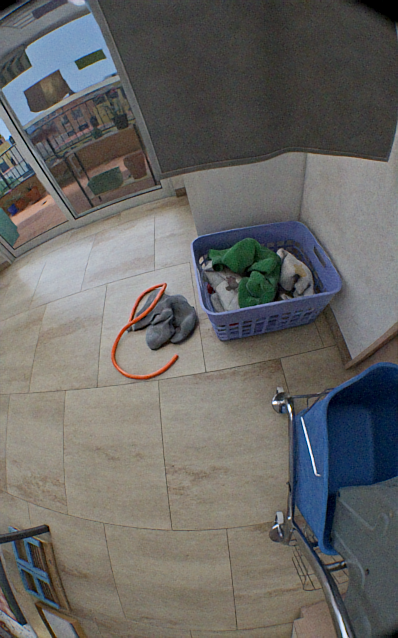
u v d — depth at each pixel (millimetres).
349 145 216
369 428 488
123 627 280
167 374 853
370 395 453
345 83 114
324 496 251
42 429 841
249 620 276
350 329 633
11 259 1697
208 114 185
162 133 206
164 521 584
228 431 705
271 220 833
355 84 108
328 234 633
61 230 1623
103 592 412
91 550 536
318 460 323
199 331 912
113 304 1090
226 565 457
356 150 221
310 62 105
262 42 87
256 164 608
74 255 1416
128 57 107
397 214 298
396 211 298
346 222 508
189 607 359
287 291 785
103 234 1450
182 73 133
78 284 1241
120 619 315
